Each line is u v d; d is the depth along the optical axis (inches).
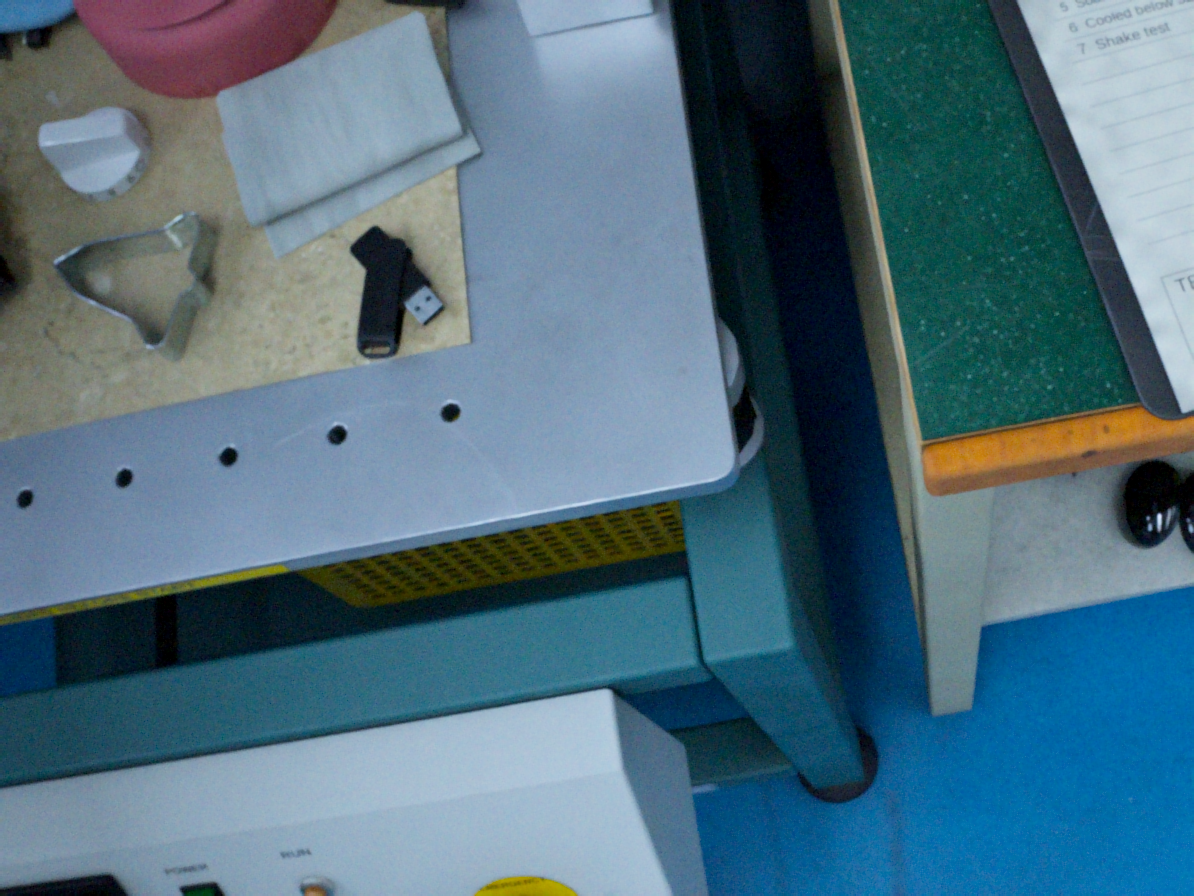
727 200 31.68
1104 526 48.48
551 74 27.01
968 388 22.41
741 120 51.93
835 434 57.39
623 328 25.68
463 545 42.72
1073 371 22.47
